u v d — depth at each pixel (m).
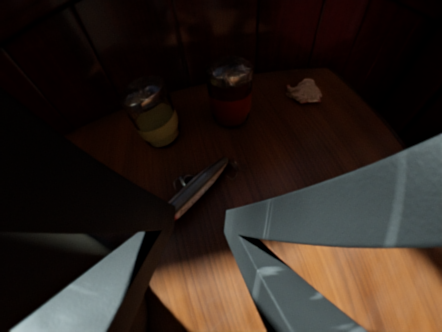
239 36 0.246
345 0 0.199
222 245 0.167
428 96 0.340
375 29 0.257
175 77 0.280
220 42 0.248
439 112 0.316
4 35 0.088
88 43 0.167
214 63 0.176
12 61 0.117
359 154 0.216
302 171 0.206
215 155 0.224
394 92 0.470
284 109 0.265
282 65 0.321
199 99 0.286
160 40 0.213
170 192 0.199
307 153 0.220
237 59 0.178
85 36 0.156
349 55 0.324
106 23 0.157
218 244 0.167
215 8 0.195
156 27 0.193
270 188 0.197
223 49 0.261
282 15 0.223
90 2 0.123
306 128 0.243
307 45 0.286
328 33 0.265
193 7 0.185
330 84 0.309
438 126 0.330
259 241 0.051
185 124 0.255
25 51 0.120
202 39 0.234
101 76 0.220
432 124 0.351
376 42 0.291
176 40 0.222
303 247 0.160
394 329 0.094
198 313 0.131
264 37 0.257
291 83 0.306
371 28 0.255
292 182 0.200
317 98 0.259
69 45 0.153
